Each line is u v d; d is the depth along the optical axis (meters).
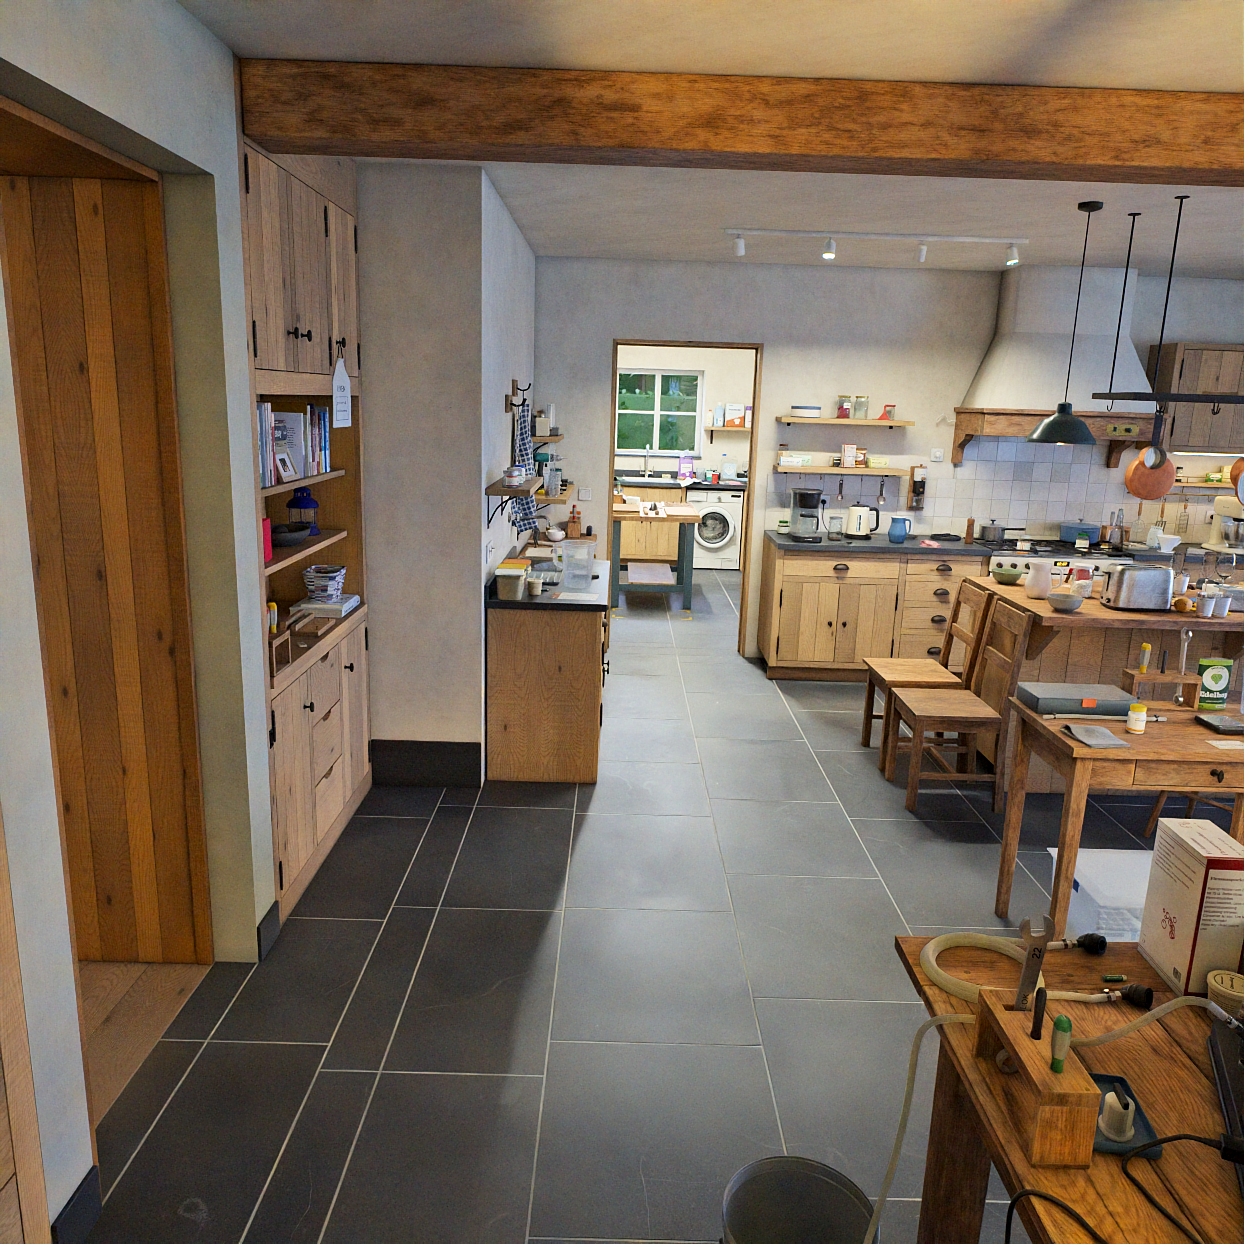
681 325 6.385
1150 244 5.137
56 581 2.751
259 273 2.874
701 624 7.840
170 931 2.990
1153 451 4.223
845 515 6.649
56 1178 1.941
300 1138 2.329
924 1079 2.604
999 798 4.325
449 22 2.379
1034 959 1.431
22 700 1.781
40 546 2.729
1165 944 1.741
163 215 2.549
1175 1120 1.397
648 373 10.780
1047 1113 1.282
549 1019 2.804
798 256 5.948
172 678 2.814
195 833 2.914
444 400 4.066
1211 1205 1.248
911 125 2.714
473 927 3.275
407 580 4.233
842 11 2.236
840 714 5.666
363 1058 2.615
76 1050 2.001
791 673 6.341
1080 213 4.401
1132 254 5.474
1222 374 6.136
